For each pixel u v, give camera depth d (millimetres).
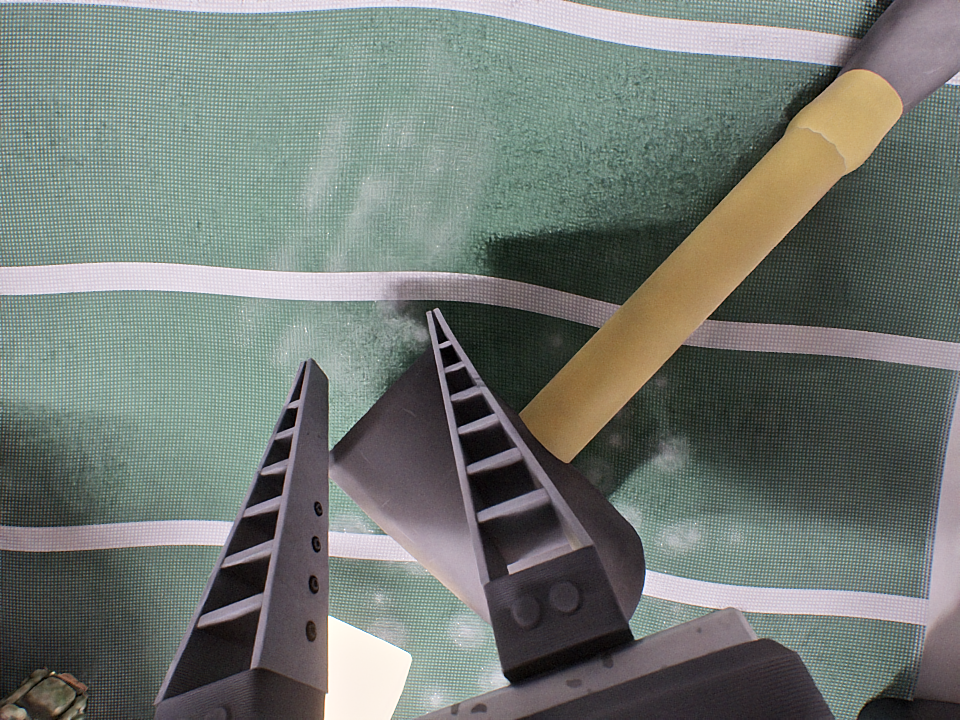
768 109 176
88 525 196
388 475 128
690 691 53
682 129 177
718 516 192
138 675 203
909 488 188
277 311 186
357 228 183
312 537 104
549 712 56
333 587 197
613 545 139
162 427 192
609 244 182
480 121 178
